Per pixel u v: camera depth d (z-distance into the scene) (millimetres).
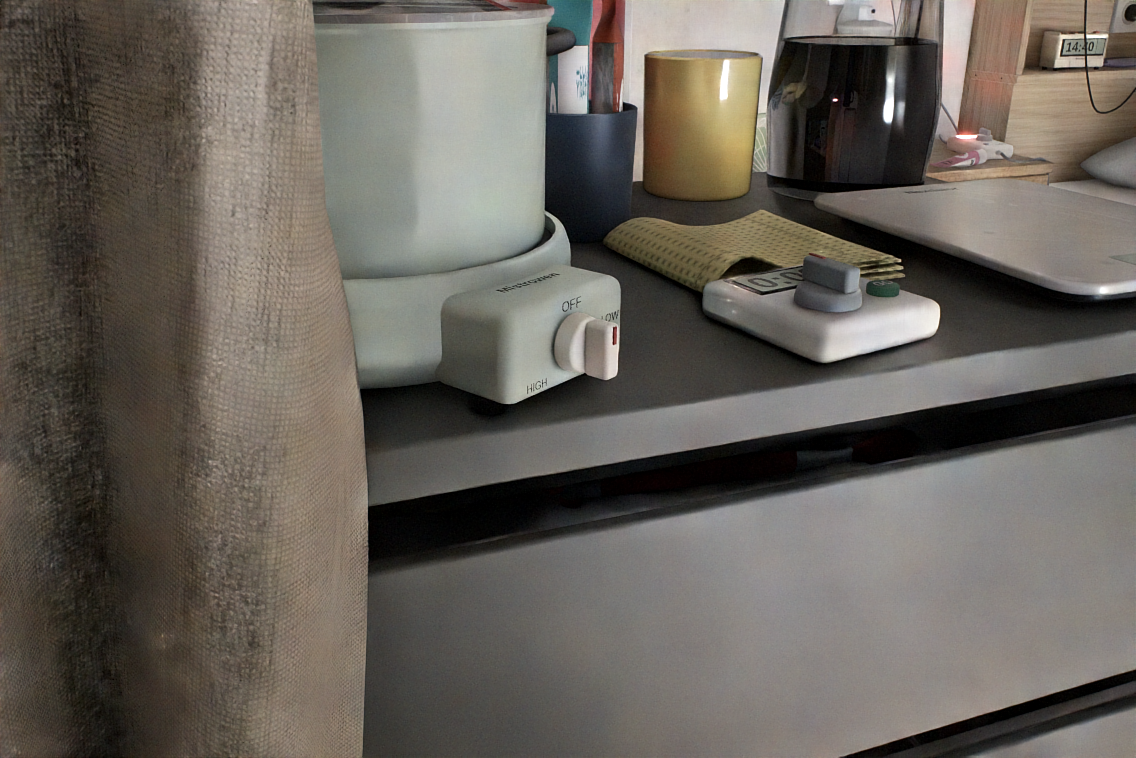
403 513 417
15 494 290
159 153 260
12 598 283
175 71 250
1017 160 2001
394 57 352
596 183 603
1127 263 512
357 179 364
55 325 297
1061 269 502
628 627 423
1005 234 567
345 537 336
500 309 364
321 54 347
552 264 416
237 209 253
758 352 445
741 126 712
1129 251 533
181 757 303
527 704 417
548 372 381
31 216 283
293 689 298
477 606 392
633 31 2001
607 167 602
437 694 399
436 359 384
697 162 713
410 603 381
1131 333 474
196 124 251
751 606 444
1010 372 454
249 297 257
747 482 741
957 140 2106
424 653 391
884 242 623
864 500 448
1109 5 2372
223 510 272
